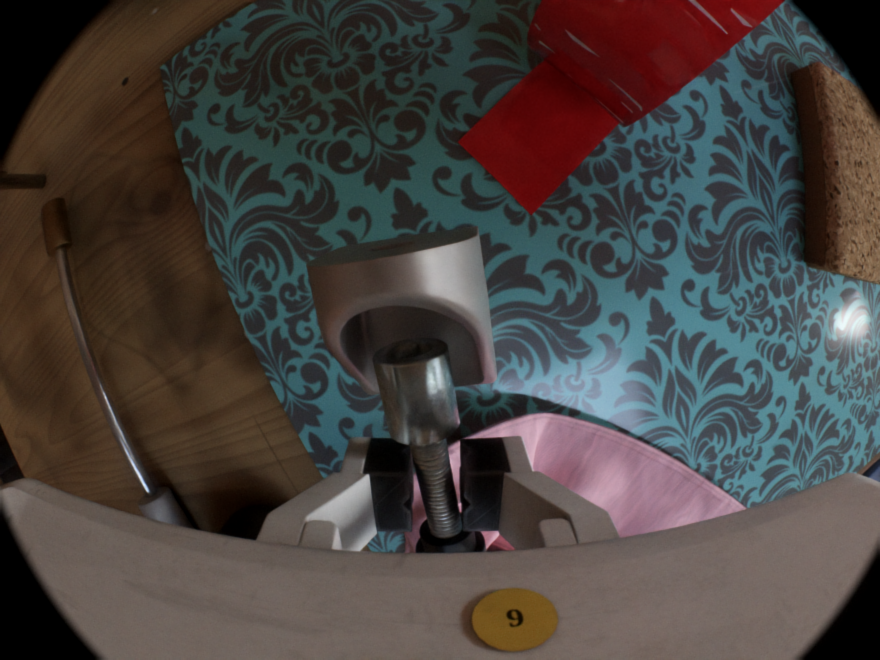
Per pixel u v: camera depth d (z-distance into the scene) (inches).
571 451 7.19
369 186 6.48
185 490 8.03
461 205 6.50
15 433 8.33
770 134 5.86
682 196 6.28
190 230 6.79
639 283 6.64
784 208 6.16
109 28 5.65
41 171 6.49
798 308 6.56
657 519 7.41
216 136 6.32
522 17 5.72
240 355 7.25
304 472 7.70
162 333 7.23
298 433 7.43
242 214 6.62
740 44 5.45
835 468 7.33
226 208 6.60
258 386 7.36
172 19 5.75
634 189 6.31
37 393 7.85
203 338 7.22
